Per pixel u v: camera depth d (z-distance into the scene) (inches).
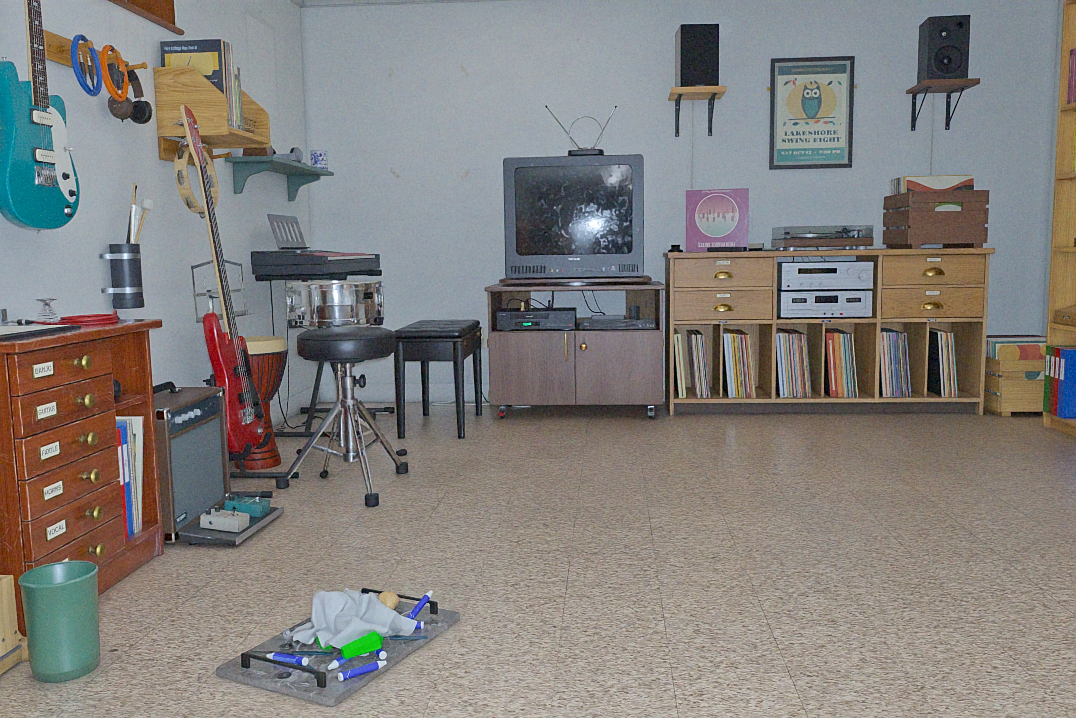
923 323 177.12
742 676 70.46
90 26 114.28
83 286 112.39
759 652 74.56
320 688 68.30
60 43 106.75
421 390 199.73
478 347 177.88
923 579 90.08
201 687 70.11
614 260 171.38
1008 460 138.17
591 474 133.79
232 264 146.12
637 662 73.12
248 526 107.65
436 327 162.04
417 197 195.22
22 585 70.28
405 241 196.56
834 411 178.63
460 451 150.41
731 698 67.07
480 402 182.08
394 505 119.23
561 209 171.09
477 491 125.44
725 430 163.93
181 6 138.68
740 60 186.77
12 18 99.34
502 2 189.01
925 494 120.34
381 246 197.09
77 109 111.37
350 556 99.61
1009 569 92.43
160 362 131.48
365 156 195.02
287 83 184.19
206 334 122.07
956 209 174.24
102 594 89.64
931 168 185.67
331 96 194.04
